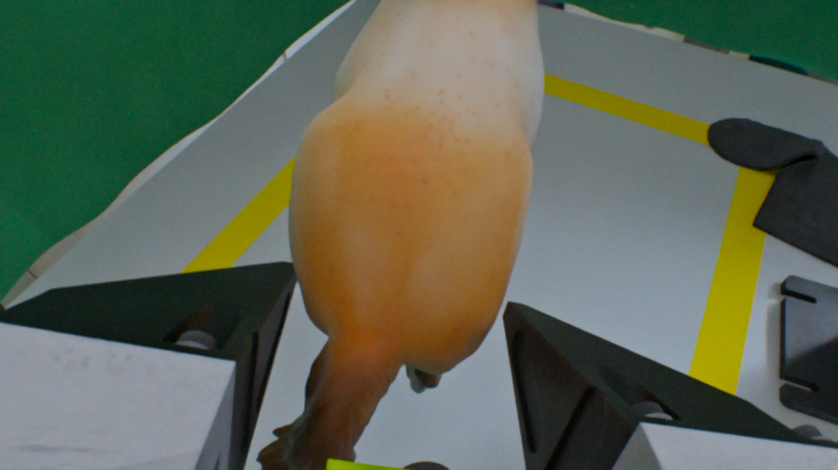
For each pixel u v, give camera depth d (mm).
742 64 691
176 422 54
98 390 56
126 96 535
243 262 511
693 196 552
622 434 73
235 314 86
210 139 617
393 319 103
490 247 104
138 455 50
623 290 485
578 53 709
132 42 516
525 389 114
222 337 81
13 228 483
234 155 600
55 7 440
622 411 76
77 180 512
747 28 679
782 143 591
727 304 474
